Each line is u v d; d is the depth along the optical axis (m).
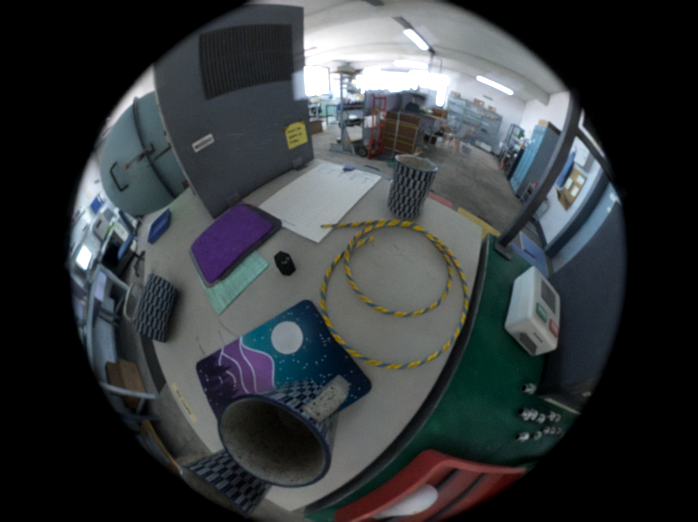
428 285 0.242
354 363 0.179
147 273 0.241
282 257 0.232
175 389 0.113
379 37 1.405
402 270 0.258
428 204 0.364
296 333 0.200
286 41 0.125
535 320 0.126
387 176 0.871
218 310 0.209
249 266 0.258
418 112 2.180
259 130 0.297
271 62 0.164
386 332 0.204
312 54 2.707
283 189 0.393
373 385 0.164
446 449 0.092
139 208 0.416
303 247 0.284
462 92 3.105
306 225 0.311
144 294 0.130
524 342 0.140
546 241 1.249
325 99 4.915
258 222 0.313
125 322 0.616
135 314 0.104
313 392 0.117
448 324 0.205
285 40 0.121
